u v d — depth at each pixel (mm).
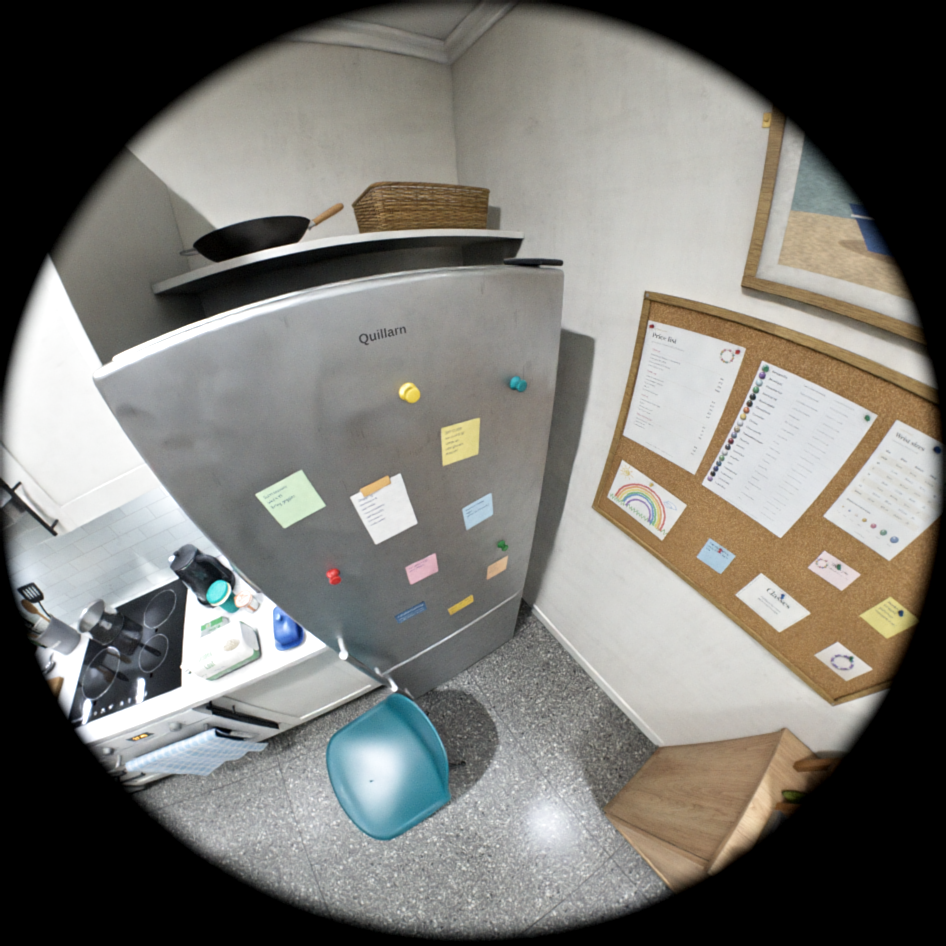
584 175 460
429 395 417
